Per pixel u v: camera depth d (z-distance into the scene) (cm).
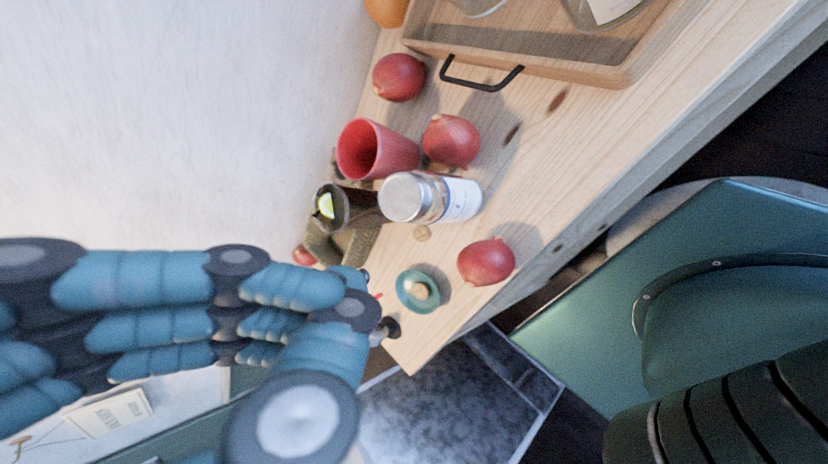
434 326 47.2
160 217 45.1
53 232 38.3
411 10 33.1
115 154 36.0
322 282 7.1
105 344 6.4
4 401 6.0
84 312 5.8
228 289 6.6
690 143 66.9
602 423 106.0
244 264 6.7
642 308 25.9
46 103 29.6
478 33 31.5
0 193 32.6
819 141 61.7
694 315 17.6
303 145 50.1
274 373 5.6
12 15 24.8
